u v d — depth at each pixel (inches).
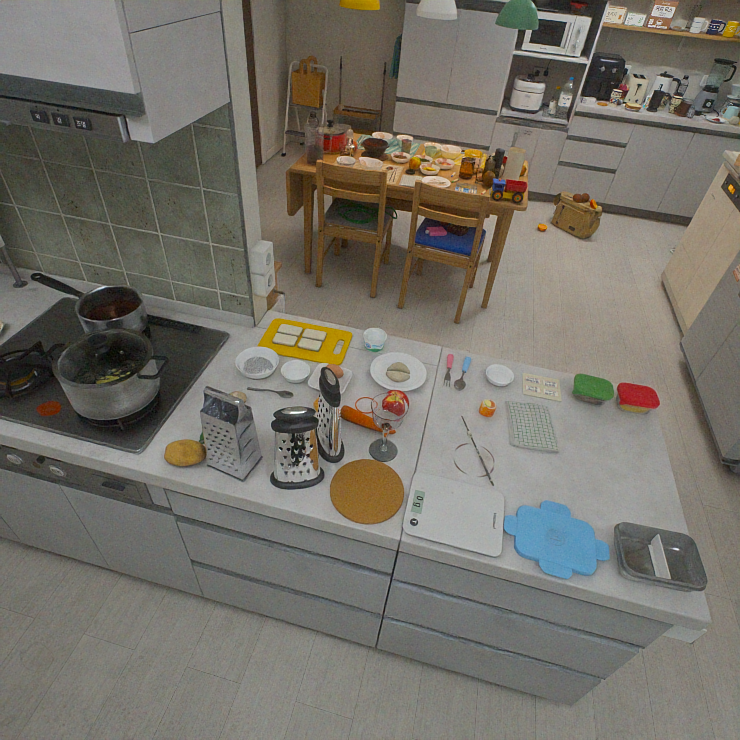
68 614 67.46
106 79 32.96
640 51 165.11
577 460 50.36
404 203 134.62
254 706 61.22
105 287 57.57
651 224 176.23
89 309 57.22
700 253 125.10
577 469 49.50
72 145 52.10
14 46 33.01
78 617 67.27
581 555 42.09
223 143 47.92
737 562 80.52
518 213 174.95
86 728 58.41
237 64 44.79
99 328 53.58
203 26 38.75
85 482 51.42
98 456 46.52
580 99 164.61
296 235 151.26
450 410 54.28
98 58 32.18
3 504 61.36
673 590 40.89
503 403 55.68
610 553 42.95
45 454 48.12
